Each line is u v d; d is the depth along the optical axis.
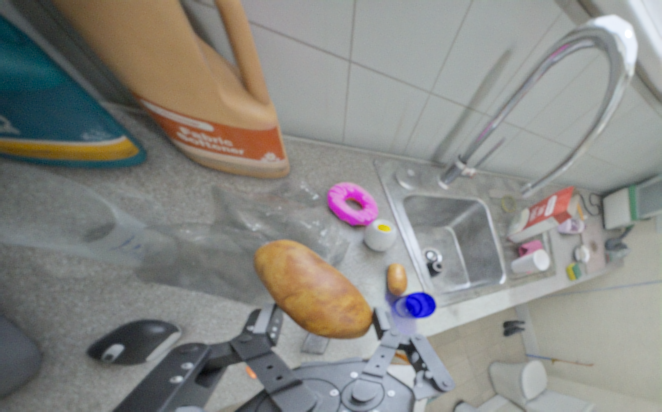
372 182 0.419
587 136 0.266
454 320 0.560
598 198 1.018
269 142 0.268
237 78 0.218
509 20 0.258
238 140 0.253
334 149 0.378
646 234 1.149
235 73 0.217
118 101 0.248
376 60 0.267
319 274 0.115
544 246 0.787
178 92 0.195
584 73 0.356
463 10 0.239
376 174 0.422
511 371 1.683
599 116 0.250
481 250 0.688
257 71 0.206
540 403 1.603
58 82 0.175
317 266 0.117
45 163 0.221
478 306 0.607
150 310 0.272
